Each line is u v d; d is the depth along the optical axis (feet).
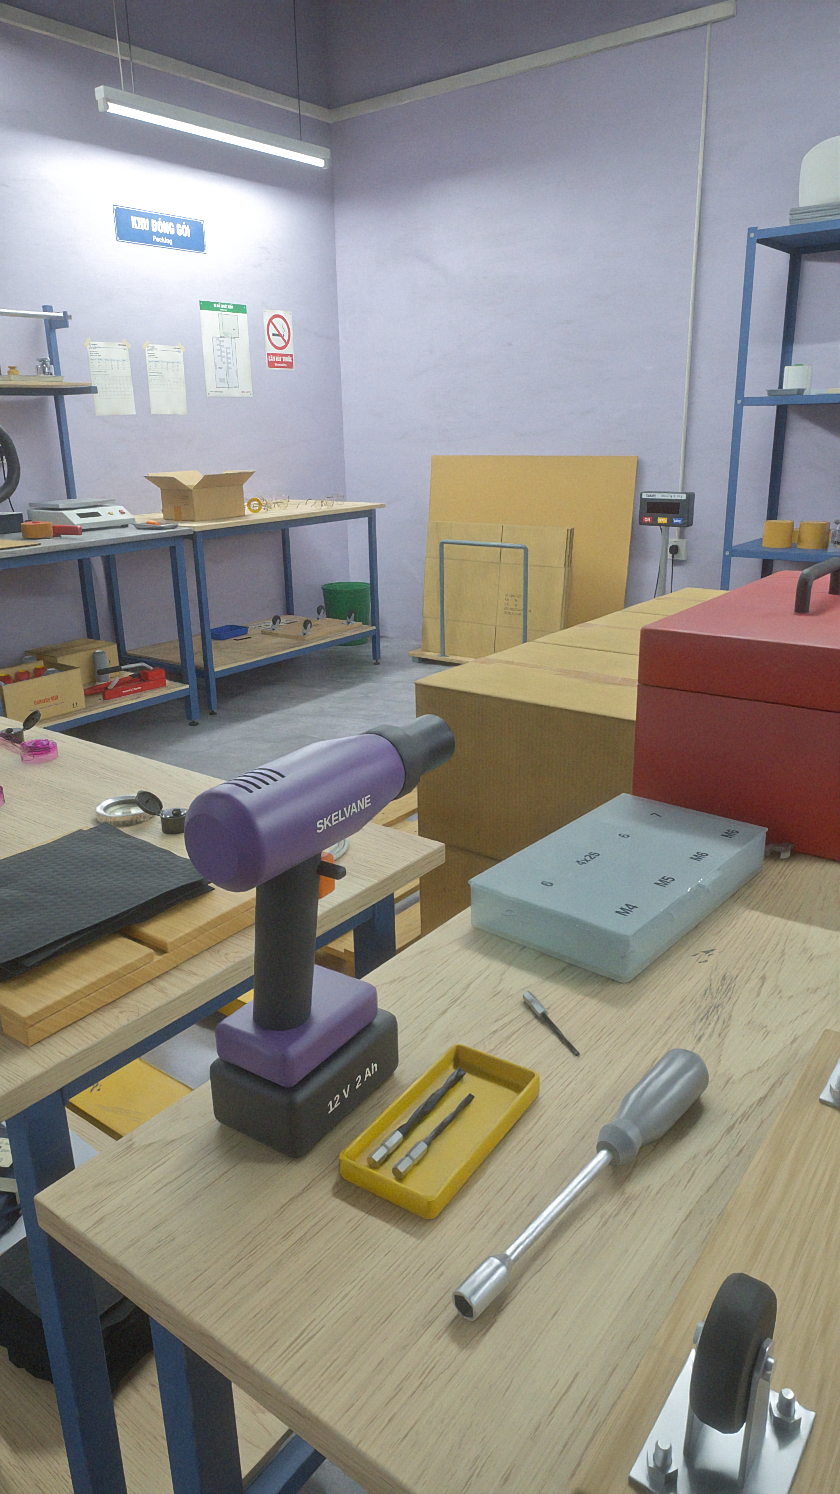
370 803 1.770
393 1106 1.819
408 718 13.562
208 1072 6.236
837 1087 1.777
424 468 17.192
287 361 16.704
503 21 14.286
